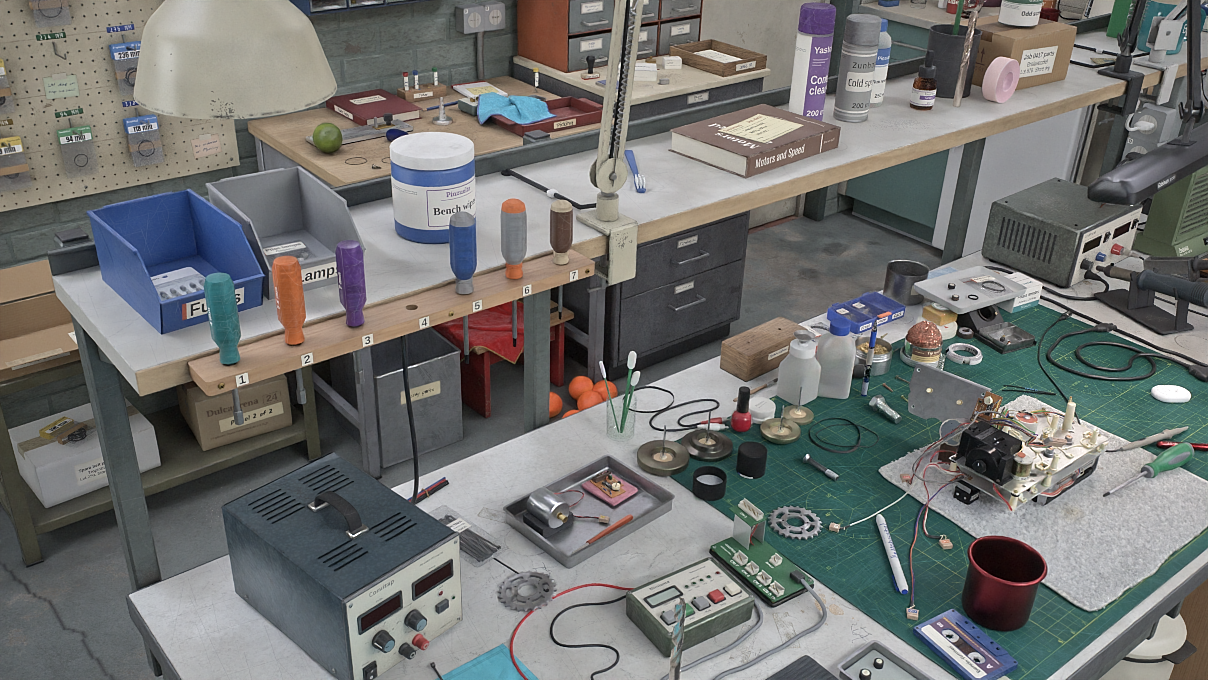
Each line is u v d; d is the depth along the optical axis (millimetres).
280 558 1203
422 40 3161
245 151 2953
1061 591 1376
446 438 3116
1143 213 2525
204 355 1005
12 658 2379
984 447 1477
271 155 2865
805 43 1592
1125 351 1940
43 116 2581
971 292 2019
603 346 3406
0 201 2594
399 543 1218
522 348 3217
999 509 1517
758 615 1331
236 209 1107
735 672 1247
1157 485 1581
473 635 1287
